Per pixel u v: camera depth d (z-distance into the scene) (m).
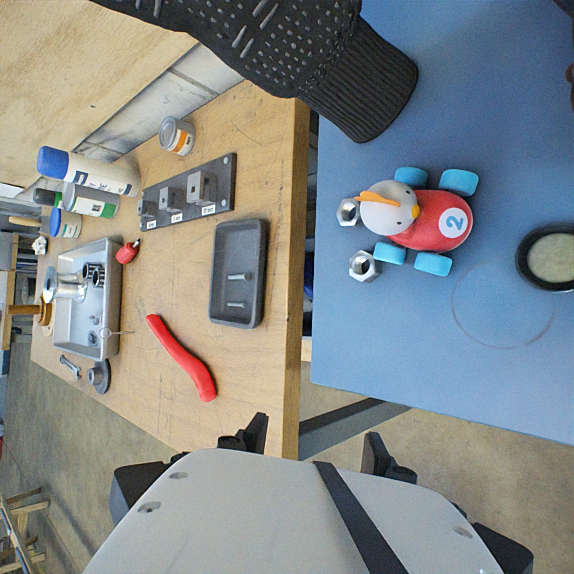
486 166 0.305
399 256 0.333
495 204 0.299
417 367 0.335
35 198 0.967
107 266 0.858
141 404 0.780
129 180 0.840
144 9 0.217
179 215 0.696
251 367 0.540
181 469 0.110
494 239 0.298
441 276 0.325
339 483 0.107
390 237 0.332
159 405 0.725
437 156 0.335
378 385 0.361
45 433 4.427
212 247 0.632
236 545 0.074
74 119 0.762
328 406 1.520
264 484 0.103
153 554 0.071
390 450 1.316
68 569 3.554
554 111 0.275
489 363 0.294
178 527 0.079
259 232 0.515
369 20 0.398
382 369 0.360
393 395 0.350
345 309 0.395
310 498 0.098
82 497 3.421
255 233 0.550
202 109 0.686
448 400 0.314
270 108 0.549
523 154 0.287
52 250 1.375
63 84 0.634
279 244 0.516
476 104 0.314
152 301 0.776
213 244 0.593
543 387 0.268
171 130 0.674
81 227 1.149
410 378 0.339
